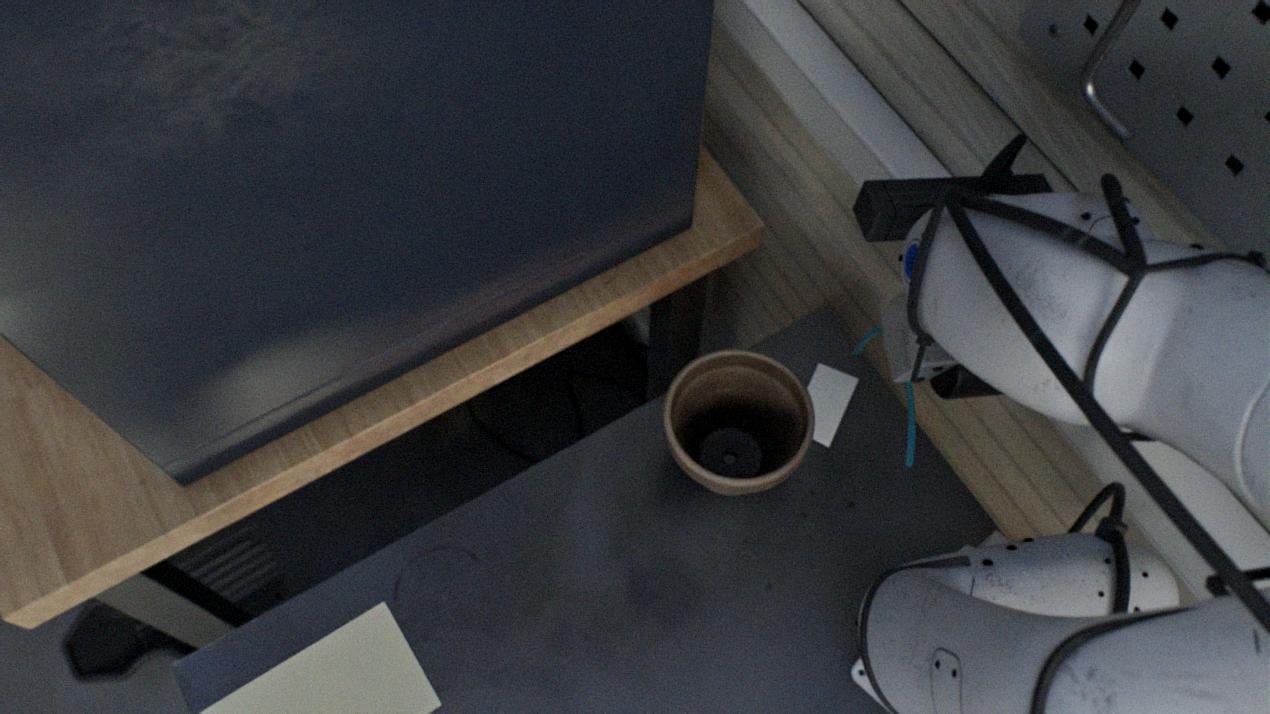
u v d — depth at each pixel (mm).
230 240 638
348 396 869
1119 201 433
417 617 806
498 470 1641
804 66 844
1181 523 347
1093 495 845
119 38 485
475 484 1631
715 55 1064
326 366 813
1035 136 699
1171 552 720
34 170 519
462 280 818
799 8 870
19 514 838
